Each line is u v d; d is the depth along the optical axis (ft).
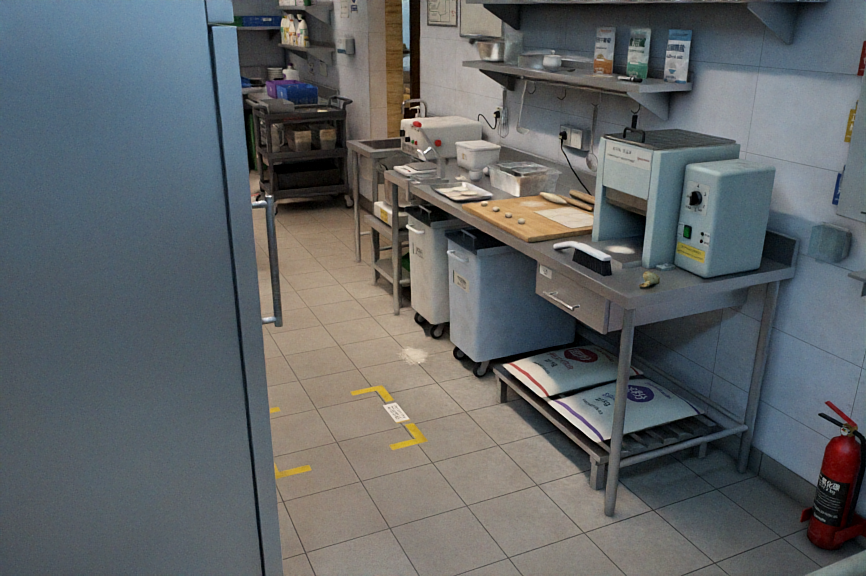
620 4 10.546
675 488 9.185
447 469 9.556
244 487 6.435
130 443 5.875
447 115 16.108
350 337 13.368
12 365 5.318
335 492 9.100
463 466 9.619
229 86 5.328
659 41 9.951
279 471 9.510
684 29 9.513
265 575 6.838
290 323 13.956
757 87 8.617
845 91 7.632
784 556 8.050
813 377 8.499
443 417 10.767
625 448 9.206
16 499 5.641
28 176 4.974
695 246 8.111
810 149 8.102
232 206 5.614
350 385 11.673
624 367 7.987
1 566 5.761
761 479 9.362
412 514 8.708
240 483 6.406
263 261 17.351
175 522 6.266
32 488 5.665
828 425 8.409
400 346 13.017
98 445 5.772
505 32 13.455
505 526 8.509
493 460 9.747
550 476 9.416
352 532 8.408
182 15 5.048
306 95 22.459
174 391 5.888
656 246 8.322
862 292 7.502
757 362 8.943
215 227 5.605
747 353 9.346
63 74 4.867
